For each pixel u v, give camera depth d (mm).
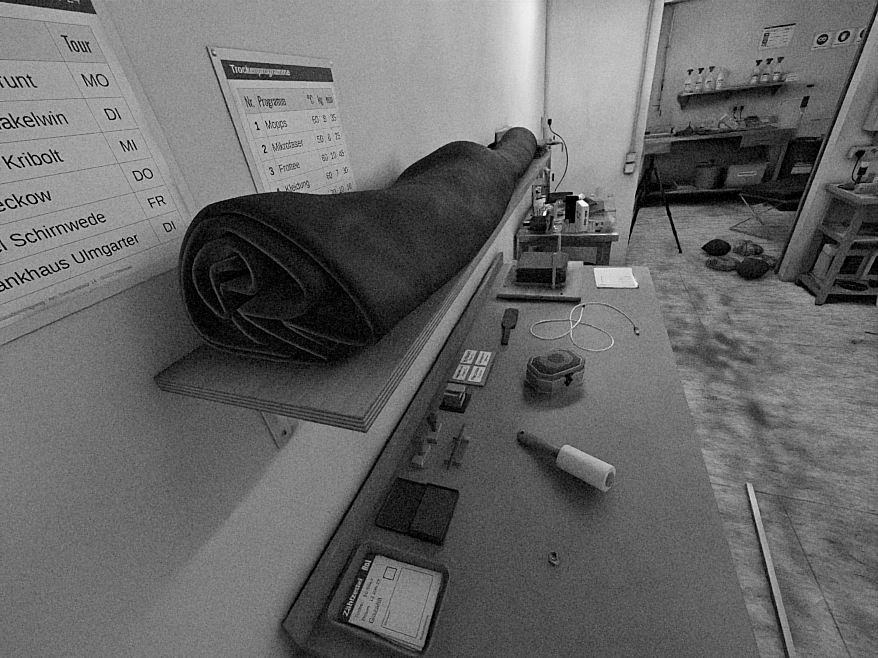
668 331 2661
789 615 1219
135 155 330
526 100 2210
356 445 725
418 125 867
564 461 754
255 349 345
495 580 621
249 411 475
